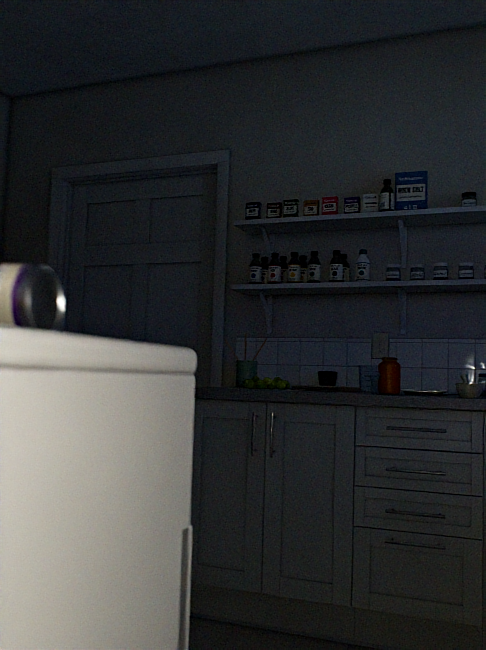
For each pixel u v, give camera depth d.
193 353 0.494
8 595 0.301
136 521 0.411
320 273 2.885
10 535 0.302
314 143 3.098
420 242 2.881
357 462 2.322
